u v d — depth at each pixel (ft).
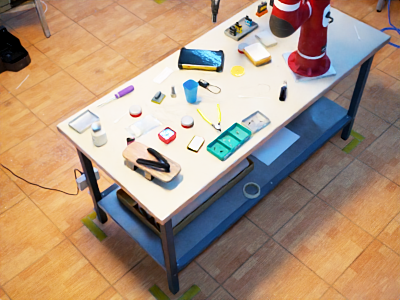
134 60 12.704
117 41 13.192
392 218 9.654
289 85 8.211
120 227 9.612
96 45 13.098
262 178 9.395
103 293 8.783
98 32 13.440
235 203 9.049
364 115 11.370
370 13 13.762
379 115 11.362
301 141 9.958
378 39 8.908
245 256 9.182
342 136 10.872
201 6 14.122
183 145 7.430
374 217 9.672
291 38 8.978
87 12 14.007
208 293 8.746
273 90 8.143
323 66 8.282
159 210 6.713
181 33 13.371
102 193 9.238
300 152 9.780
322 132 10.100
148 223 8.639
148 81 8.326
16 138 11.093
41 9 12.677
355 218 9.663
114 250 9.304
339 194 10.018
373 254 9.180
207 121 7.684
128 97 8.092
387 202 9.885
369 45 8.810
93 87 12.095
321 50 8.030
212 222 8.804
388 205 9.841
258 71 8.440
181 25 13.590
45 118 11.465
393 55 12.649
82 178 8.741
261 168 9.545
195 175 7.074
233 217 8.864
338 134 11.023
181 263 8.318
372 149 10.739
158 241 8.583
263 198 9.981
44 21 12.923
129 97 8.092
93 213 9.817
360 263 9.070
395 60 12.529
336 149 10.754
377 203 9.873
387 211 9.754
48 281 8.947
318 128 10.170
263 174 9.454
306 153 9.764
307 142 9.939
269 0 9.718
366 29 9.093
